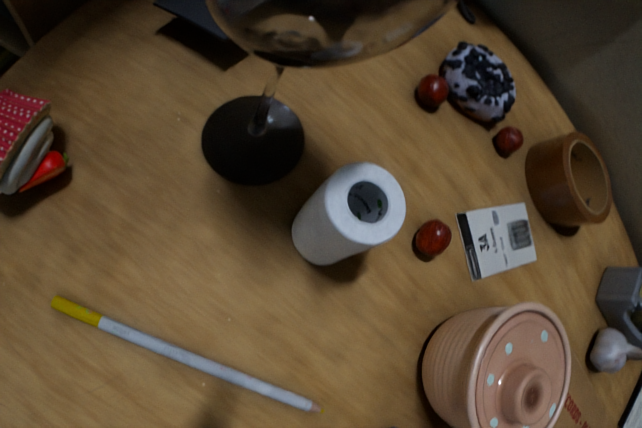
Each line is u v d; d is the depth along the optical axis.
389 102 0.207
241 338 0.209
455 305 0.278
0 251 0.114
